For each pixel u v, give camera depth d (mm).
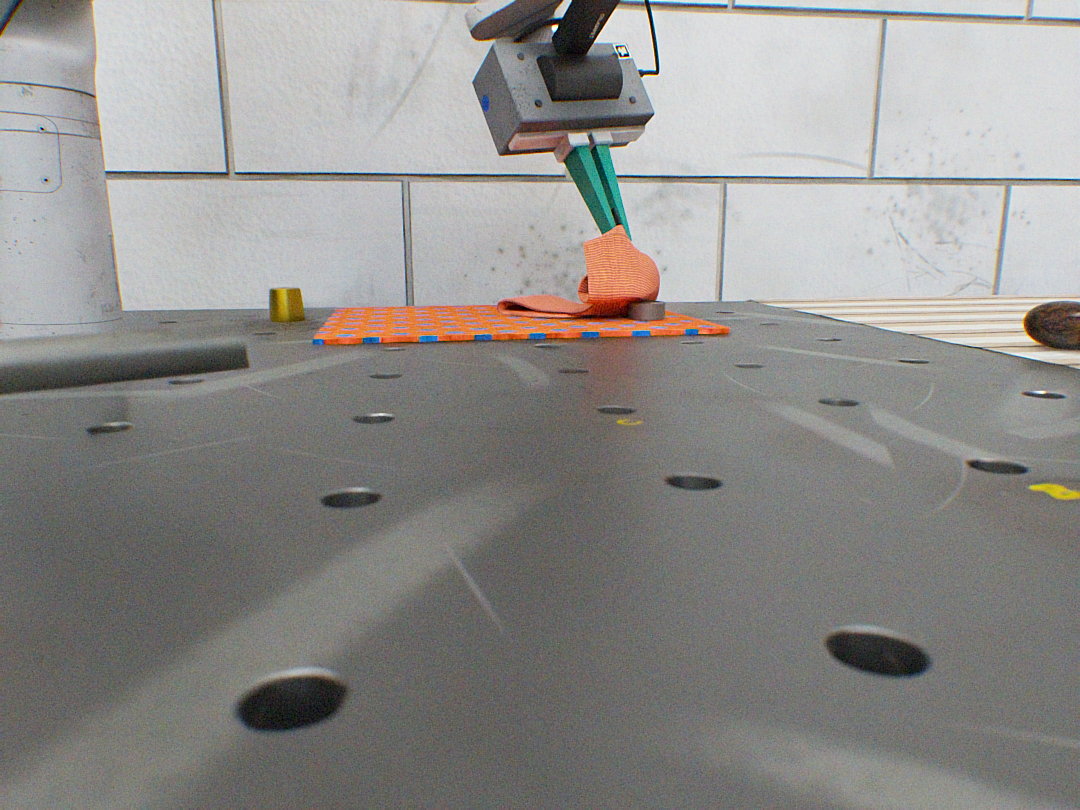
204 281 942
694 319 648
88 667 135
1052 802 103
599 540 191
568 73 630
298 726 136
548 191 978
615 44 686
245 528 199
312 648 141
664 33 958
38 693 128
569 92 636
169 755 112
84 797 104
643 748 114
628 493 226
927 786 106
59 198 555
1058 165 1068
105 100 886
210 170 917
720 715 121
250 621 151
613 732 117
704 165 999
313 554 183
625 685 129
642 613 154
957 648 141
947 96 1026
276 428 303
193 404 347
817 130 1010
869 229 1049
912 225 1057
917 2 994
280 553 184
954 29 1008
